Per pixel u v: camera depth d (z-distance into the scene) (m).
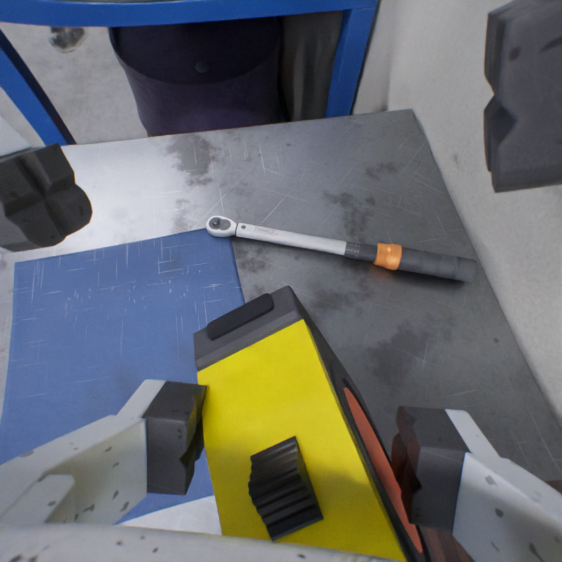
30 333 0.399
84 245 0.446
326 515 0.069
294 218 0.470
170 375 0.384
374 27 0.663
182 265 0.436
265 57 0.854
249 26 0.921
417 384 0.387
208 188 0.486
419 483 0.078
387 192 0.490
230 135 0.525
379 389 0.384
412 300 0.426
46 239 0.078
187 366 0.388
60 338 0.397
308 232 0.461
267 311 0.096
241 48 0.886
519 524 0.067
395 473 0.090
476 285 0.436
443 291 0.432
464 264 0.414
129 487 0.077
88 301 0.411
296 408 0.080
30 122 0.704
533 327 0.399
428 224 0.470
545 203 0.362
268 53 0.860
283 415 0.080
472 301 0.428
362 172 0.503
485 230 0.450
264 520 0.069
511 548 0.068
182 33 0.903
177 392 0.087
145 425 0.077
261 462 0.075
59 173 0.082
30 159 0.077
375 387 0.384
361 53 0.692
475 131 0.443
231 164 0.503
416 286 0.434
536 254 0.381
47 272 0.429
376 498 0.068
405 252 0.421
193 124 0.912
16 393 0.373
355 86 0.754
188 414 0.080
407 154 0.518
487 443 0.077
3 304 0.413
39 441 0.356
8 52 0.612
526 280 0.399
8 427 0.361
